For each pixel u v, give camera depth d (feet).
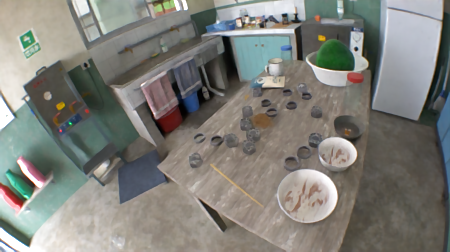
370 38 5.220
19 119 3.511
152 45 6.754
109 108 6.069
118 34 5.574
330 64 2.417
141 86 5.115
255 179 1.751
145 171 5.382
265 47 6.925
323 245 1.088
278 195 1.352
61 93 3.859
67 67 4.511
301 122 2.227
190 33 8.030
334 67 2.417
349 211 1.219
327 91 2.621
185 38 7.900
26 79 3.485
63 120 4.056
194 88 6.721
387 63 3.938
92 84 5.352
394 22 3.138
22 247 3.088
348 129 1.898
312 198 1.415
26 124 3.738
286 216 1.371
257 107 2.719
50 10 3.429
